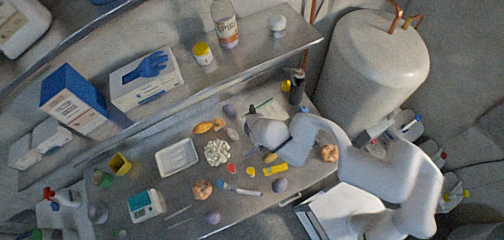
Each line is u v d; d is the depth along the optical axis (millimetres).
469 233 880
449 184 1154
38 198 1049
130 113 620
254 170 892
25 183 555
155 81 579
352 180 423
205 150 971
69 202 925
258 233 1624
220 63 658
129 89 571
